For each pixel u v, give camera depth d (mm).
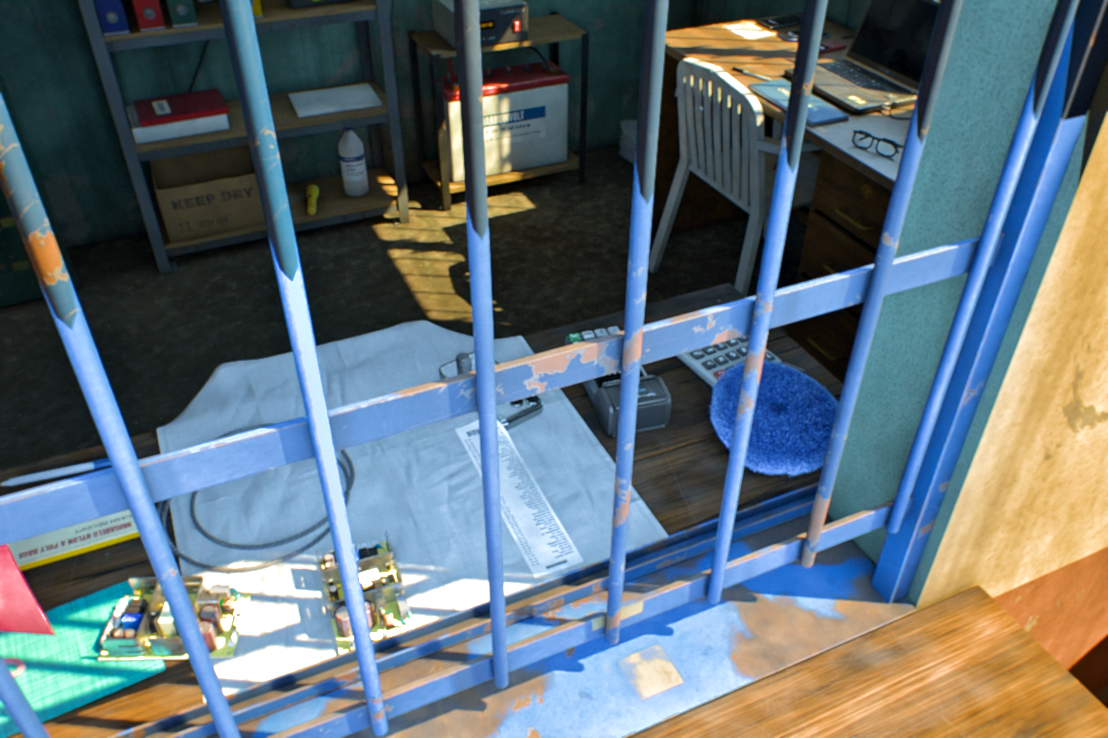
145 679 871
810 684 872
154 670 876
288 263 445
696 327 610
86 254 3345
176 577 528
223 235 3270
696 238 3473
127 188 3357
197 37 2872
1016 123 692
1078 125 640
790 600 950
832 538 847
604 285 3205
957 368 775
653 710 849
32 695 854
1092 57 606
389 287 3184
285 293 455
